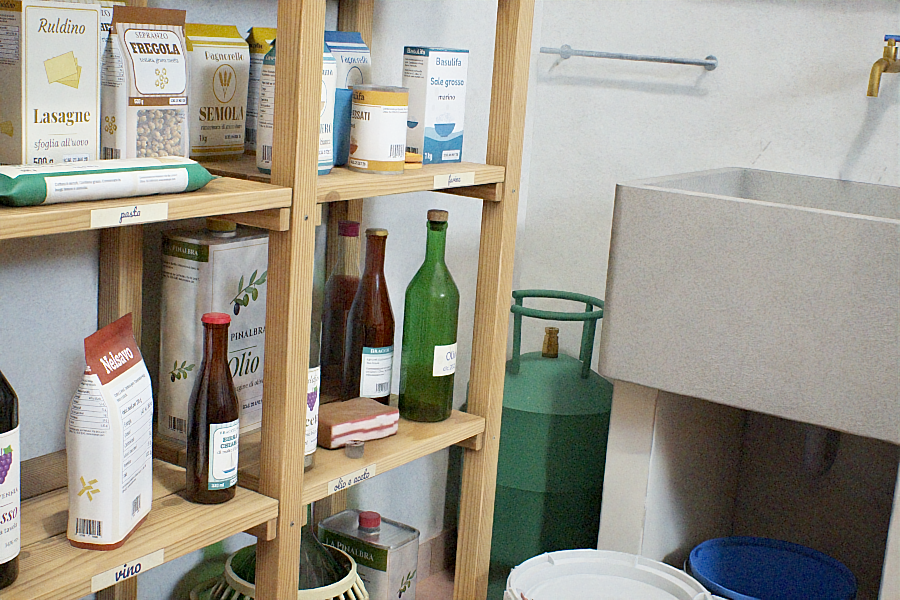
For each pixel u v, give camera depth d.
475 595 1.994
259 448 1.722
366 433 1.772
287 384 1.514
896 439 1.731
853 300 1.737
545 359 2.353
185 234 1.701
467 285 2.445
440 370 1.866
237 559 1.882
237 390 1.737
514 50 1.815
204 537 1.443
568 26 2.471
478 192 1.862
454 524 2.563
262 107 1.552
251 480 1.625
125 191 1.281
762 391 1.828
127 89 1.419
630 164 2.440
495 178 1.831
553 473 2.271
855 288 1.733
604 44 2.434
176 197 1.325
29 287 1.584
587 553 1.990
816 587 2.103
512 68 1.821
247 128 1.754
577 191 2.511
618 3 2.406
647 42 2.385
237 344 1.720
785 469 2.353
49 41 1.308
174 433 1.721
